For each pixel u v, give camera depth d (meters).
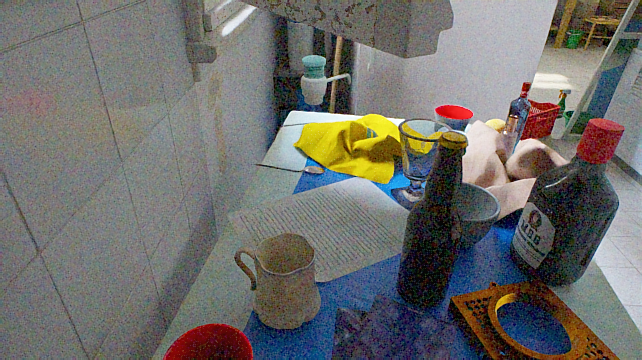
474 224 0.551
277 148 0.886
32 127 0.317
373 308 0.494
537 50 1.534
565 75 4.001
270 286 0.445
